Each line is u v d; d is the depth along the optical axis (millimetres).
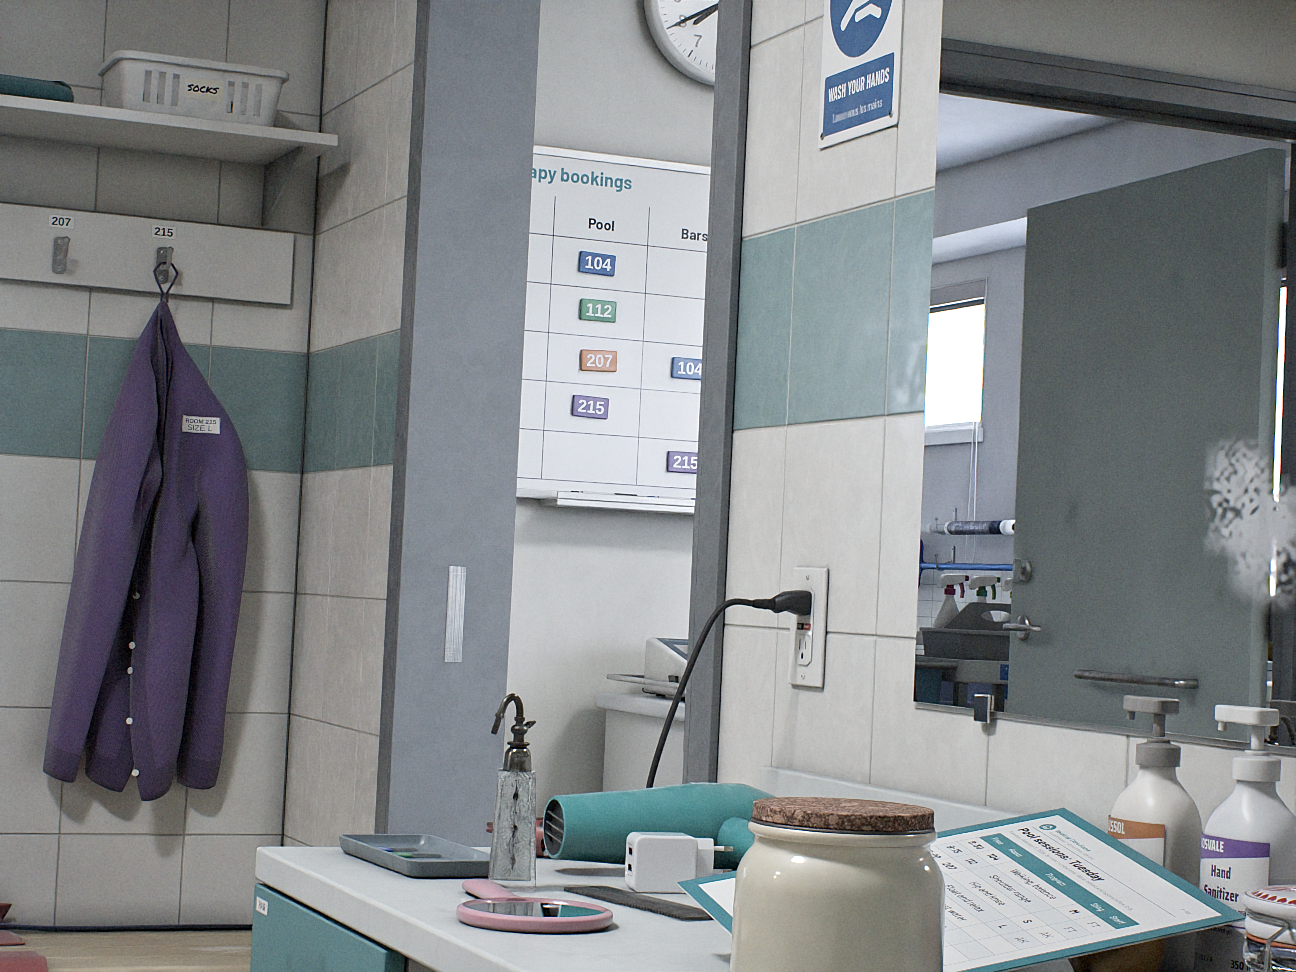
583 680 4293
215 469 3922
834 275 2348
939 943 1348
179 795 4004
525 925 1722
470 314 3573
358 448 3800
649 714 4023
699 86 4407
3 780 3893
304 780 3971
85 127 3806
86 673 3814
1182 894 1581
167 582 3883
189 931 3940
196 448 3938
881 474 2239
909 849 1339
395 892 1917
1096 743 1893
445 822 3542
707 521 2555
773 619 2425
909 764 2158
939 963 1348
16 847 3898
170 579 3886
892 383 2229
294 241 4101
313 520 4016
